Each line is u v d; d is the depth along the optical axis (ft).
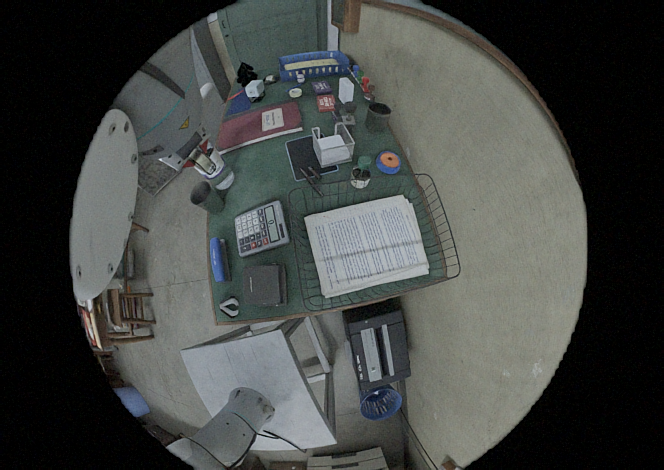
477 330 1.150
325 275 1.523
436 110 1.132
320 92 2.094
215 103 2.064
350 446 2.943
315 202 1.720
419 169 1.733
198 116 0.417
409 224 1.622
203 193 1.544
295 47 3.977
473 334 1.200
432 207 1.681
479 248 1.116
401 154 1.865
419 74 1.076
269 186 1.764
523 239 0.681
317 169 1.792
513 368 0.634
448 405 1.408
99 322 1.432
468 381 1.156
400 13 0.595
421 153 1.603
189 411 2.980
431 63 0.855
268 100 2.121
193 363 1.429
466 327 1.310
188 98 0.289
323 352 3.303
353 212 1.644
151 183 4.146
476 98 0.676
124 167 0.165
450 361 1.536
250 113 1.964
